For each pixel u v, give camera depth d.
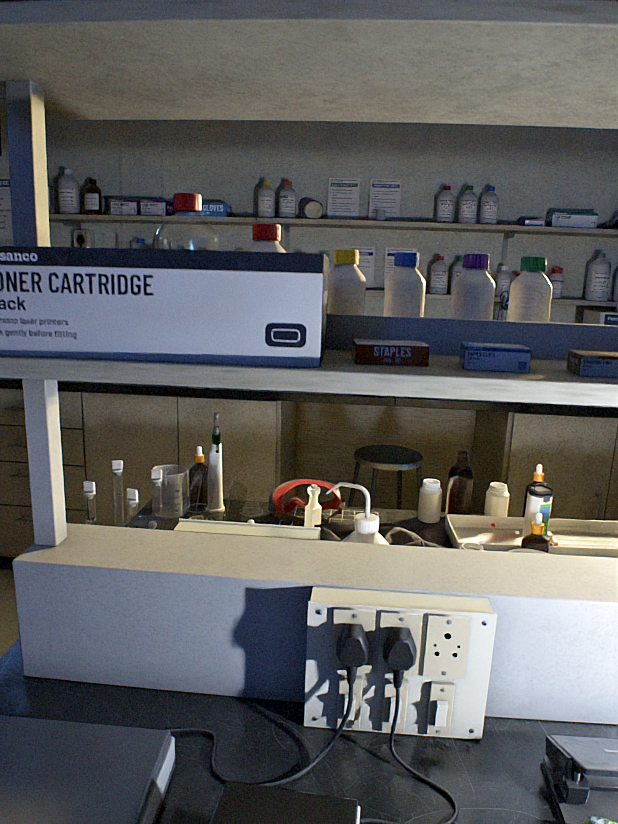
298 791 0.595
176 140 2.931
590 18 0.455
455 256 2.943
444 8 0.462
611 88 0.601
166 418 2.528
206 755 0.637
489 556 0.769
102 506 2.641
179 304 0.541
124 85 0.651
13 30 0.500
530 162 2.821
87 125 2.949
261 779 0.608
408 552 0.774
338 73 0.595
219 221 2.805
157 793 0.552
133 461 2.582
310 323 0.537
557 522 1.244
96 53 0.554
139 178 2.984
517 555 0.774
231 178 2.949
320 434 3.172
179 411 2.517
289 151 2.900
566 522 1.243
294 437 3.138
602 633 0.672
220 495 1.300
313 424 3.164
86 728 0.598
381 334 0.676
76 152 2.981
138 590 0.708
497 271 2.941
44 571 0.713
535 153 2.811
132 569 0.705
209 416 2.511
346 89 0.646
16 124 0.647
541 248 2.901
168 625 0.715
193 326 0.544
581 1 0.453
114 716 0.688
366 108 0.717
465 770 0.627
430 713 0.658
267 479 2.550
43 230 0.685
